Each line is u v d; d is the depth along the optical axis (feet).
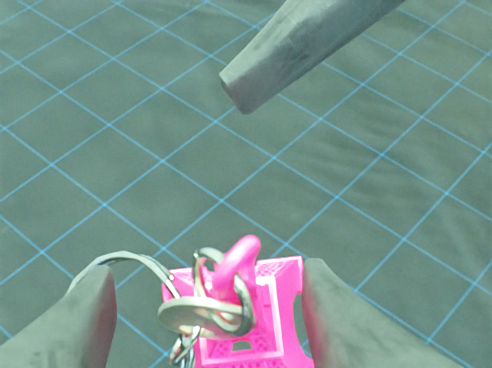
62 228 1.268
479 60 1.601
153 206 1.307
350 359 0.328
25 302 1.170
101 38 1.603
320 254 1.252
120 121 1.440
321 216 1.305
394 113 1.480
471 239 1.281
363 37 1.634
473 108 1.499
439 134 1.446
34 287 1.189
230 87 0.474
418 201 1.334
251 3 1.701
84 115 1.448
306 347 1.137
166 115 1.454
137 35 1.613
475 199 1.341
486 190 1.356
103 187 1.331
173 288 0.414
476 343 1.147
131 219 1.286
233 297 0.334
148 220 1.286
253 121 1.451
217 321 0.334
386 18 1.684
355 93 1.514
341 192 1.342
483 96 1.525
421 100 1.508
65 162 1.367
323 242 1.268
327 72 1.553
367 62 1.579
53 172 1.350
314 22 0.471
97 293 0.409
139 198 1.317
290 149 1.406
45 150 1.384
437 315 1.180
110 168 1.361
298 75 0.497
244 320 0.313
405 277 1.226
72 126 1.427
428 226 1.297
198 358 0.434
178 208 1.306
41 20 1.641
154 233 1.269
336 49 0.498
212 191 1.333
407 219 1.306
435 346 1.143
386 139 1.432
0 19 1.642
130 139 1.409
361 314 0.369
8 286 1.188
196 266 0.332
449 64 1.587
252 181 1.351
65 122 1.434
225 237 1.269
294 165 1.380
